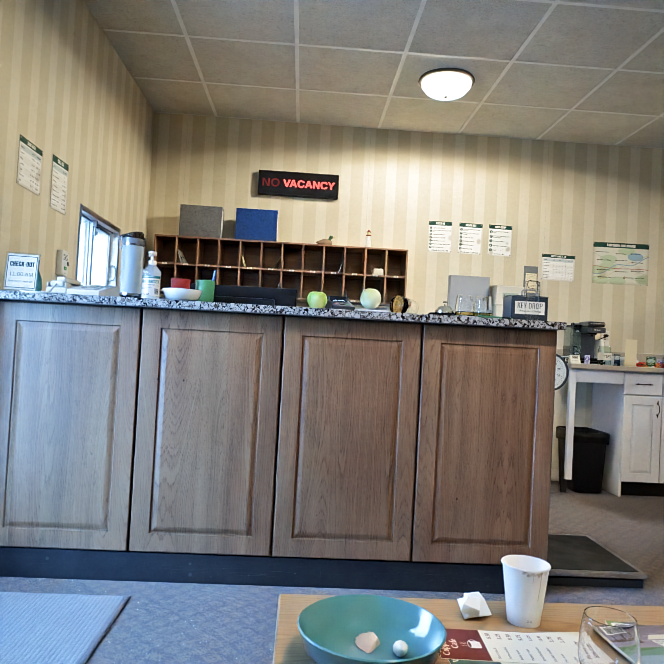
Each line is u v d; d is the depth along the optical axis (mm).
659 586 2604
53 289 2326
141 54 3693
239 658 1828
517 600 1151
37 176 2705
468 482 2422
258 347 2393
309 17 3174
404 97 4108
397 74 3769
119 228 3922
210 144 4645
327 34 3338
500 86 3868
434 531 2415
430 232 4714
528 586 1142
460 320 2358
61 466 2344
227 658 1824
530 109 4203
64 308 2355
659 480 4292
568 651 1062
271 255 4646
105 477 2353
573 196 4780
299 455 2394
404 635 1066
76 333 2356
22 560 2338
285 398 2391
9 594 2167
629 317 4784
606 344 4766
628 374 4294
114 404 2364
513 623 1160
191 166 4635
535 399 2447
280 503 2383
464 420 2426
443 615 1184
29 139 2615
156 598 2215
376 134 4711
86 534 2343
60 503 2341
